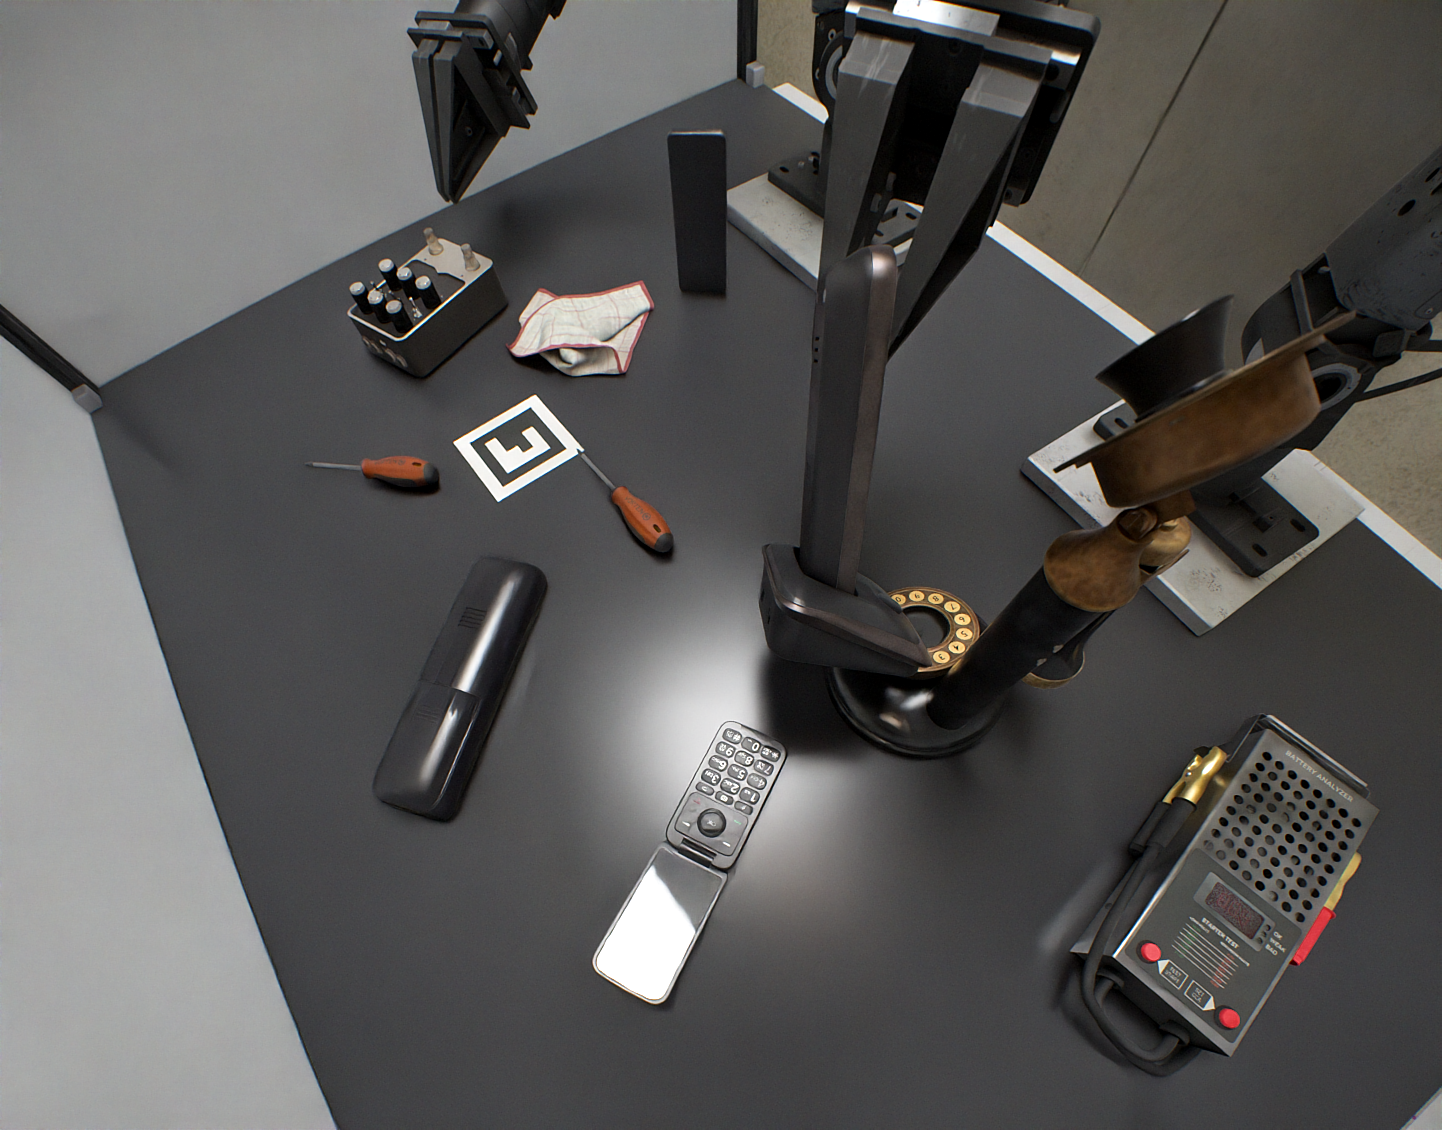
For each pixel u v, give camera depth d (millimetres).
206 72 448
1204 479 155
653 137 643
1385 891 347
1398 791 365
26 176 435
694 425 498
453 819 403
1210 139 757
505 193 627
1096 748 389
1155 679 401
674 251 574
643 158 630
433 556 473
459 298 517
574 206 610
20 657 330
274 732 433
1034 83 184
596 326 523
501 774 411
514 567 428
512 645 421
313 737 430
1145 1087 325
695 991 359
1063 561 220
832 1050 343
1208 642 407
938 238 216
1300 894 312
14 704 309
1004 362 500
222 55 445
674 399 509
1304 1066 321
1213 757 350
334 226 585
